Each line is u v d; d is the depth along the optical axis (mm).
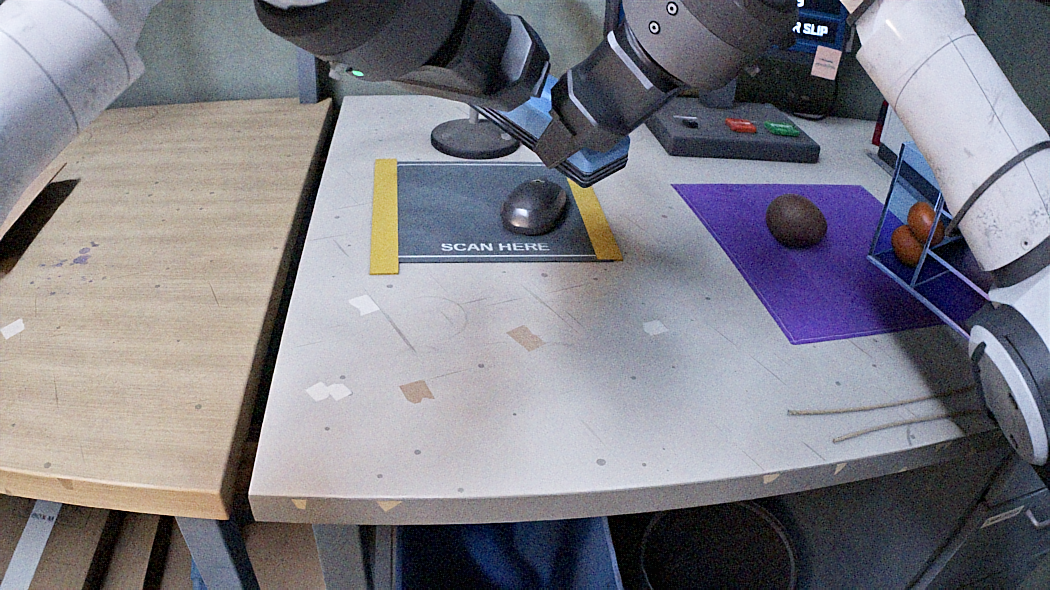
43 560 991
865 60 283
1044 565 804
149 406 513
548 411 523
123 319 607
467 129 950
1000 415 243
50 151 234
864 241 750
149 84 1108
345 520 461
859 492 893
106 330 592
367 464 476
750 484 464
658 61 375
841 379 544
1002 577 761
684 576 1205
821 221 701
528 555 1238
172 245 719
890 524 798
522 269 689
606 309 634
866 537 855
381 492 455
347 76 1123
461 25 360
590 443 494
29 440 469
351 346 586
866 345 583
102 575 1043
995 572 739
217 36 1072
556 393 540
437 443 494
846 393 528
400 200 804
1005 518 636
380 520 462
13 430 475
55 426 485
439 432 504
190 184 845
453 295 651
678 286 667
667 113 997
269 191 827
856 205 834
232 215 776
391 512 457
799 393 531
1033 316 210
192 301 634
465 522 466
